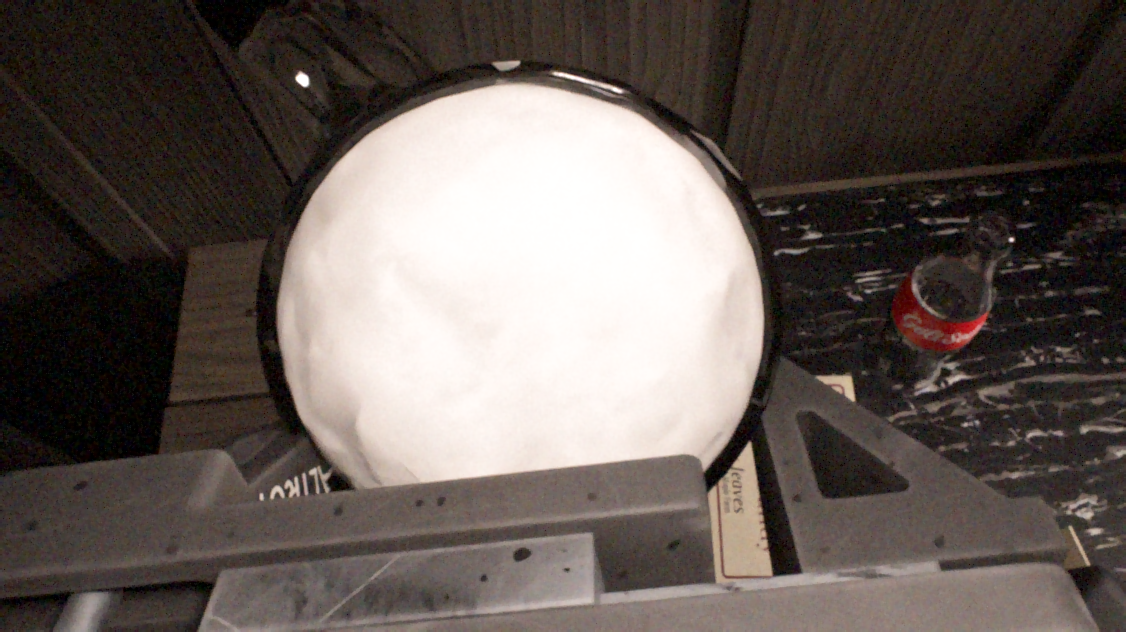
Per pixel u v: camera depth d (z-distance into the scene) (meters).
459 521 0.086
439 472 0.113
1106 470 0.543
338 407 0.112
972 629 0.069
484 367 0.109
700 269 0.109
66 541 0.092
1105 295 0.598
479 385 0.110
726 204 0.117
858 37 0.561
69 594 0.097
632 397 0.110
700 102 0.605
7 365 0.864
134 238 0.680
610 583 0.091
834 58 0.577
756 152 0.652
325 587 0.085
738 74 0.573
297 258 0.113
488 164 0.105
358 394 0.109
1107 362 0.576
